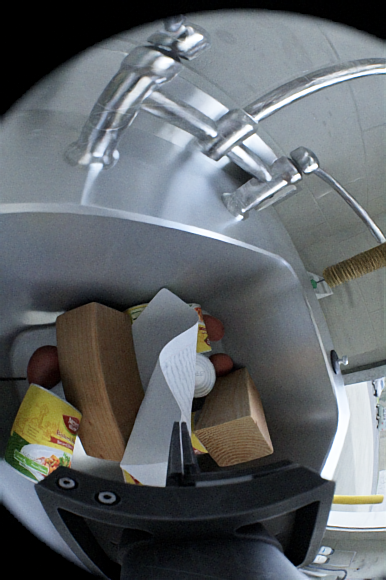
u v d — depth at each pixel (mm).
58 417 83
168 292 252
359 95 88
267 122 181
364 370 707
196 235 157
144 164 118
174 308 264
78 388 134
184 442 74
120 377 176
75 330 151
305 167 154
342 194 169
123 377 182
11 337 101
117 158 86
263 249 251
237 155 128
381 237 182
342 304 818
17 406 75
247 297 395
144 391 228
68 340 147
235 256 235
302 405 344
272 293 366
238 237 204
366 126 166
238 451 194
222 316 448
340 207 537
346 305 806
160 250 157
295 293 339
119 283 179
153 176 124
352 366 804
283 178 172
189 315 266
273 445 281
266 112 80
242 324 418
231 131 95
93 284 152
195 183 176
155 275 201
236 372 383
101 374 144
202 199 174
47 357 129
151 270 186
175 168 155
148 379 232
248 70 69
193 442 193
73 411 105
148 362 238
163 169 138
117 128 54
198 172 192
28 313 114
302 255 916
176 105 58
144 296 248
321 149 256
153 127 129
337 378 339
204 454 289
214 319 398
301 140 230
